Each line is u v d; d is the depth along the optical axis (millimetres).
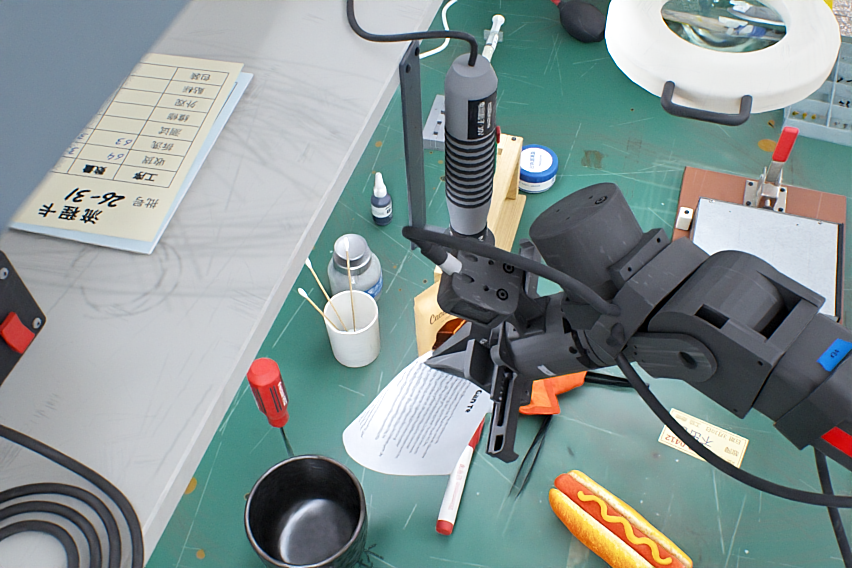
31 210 470
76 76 109
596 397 971
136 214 466
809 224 1045
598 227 511
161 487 374
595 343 526
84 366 413
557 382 965
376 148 1224
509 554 866
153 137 503
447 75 552
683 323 480
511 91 1289
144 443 387
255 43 559
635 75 835
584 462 924
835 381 443
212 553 876
